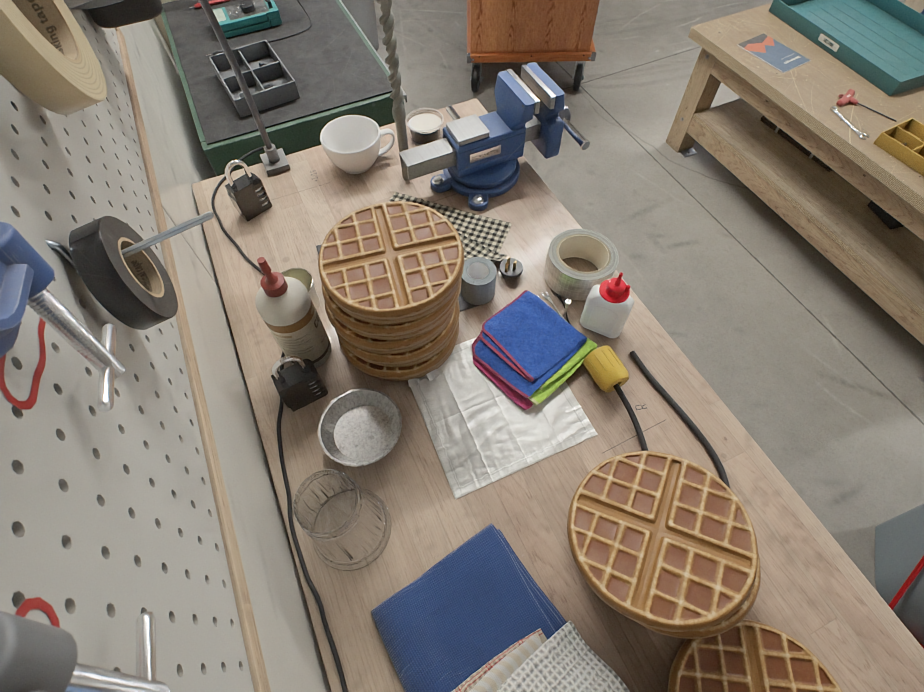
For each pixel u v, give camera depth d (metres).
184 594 0.278
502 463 0.661
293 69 1.215
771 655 0.515
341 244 0.615
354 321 0.601
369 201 0.918
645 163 2.284
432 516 0.629
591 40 2.370
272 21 1.306
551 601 0.578
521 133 0.875
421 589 0.575
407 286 0.580
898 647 0.548
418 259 0.600
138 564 0.249
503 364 0.719
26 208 0.278
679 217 2.108
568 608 0.574
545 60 2.427
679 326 1.831
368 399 0.694
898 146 1.516
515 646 0.536
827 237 1.806
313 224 0.891
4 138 0.285
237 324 0.784
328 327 0.778
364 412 0.693
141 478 0.283
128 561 0.240
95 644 0.197
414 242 0.613
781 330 1.814
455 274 0.587
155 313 0.314
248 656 0.324
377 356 0.661
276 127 1.109
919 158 1.483
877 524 1.467
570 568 0.595
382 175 0.953
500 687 0.505
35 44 0.271
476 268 0.781
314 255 0.854
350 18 1.340
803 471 1.551
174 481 0.323
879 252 1.733
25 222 0.271
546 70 2.673
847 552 1.430
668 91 2.557
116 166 0.469
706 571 0.466
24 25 0.269
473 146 0.851
